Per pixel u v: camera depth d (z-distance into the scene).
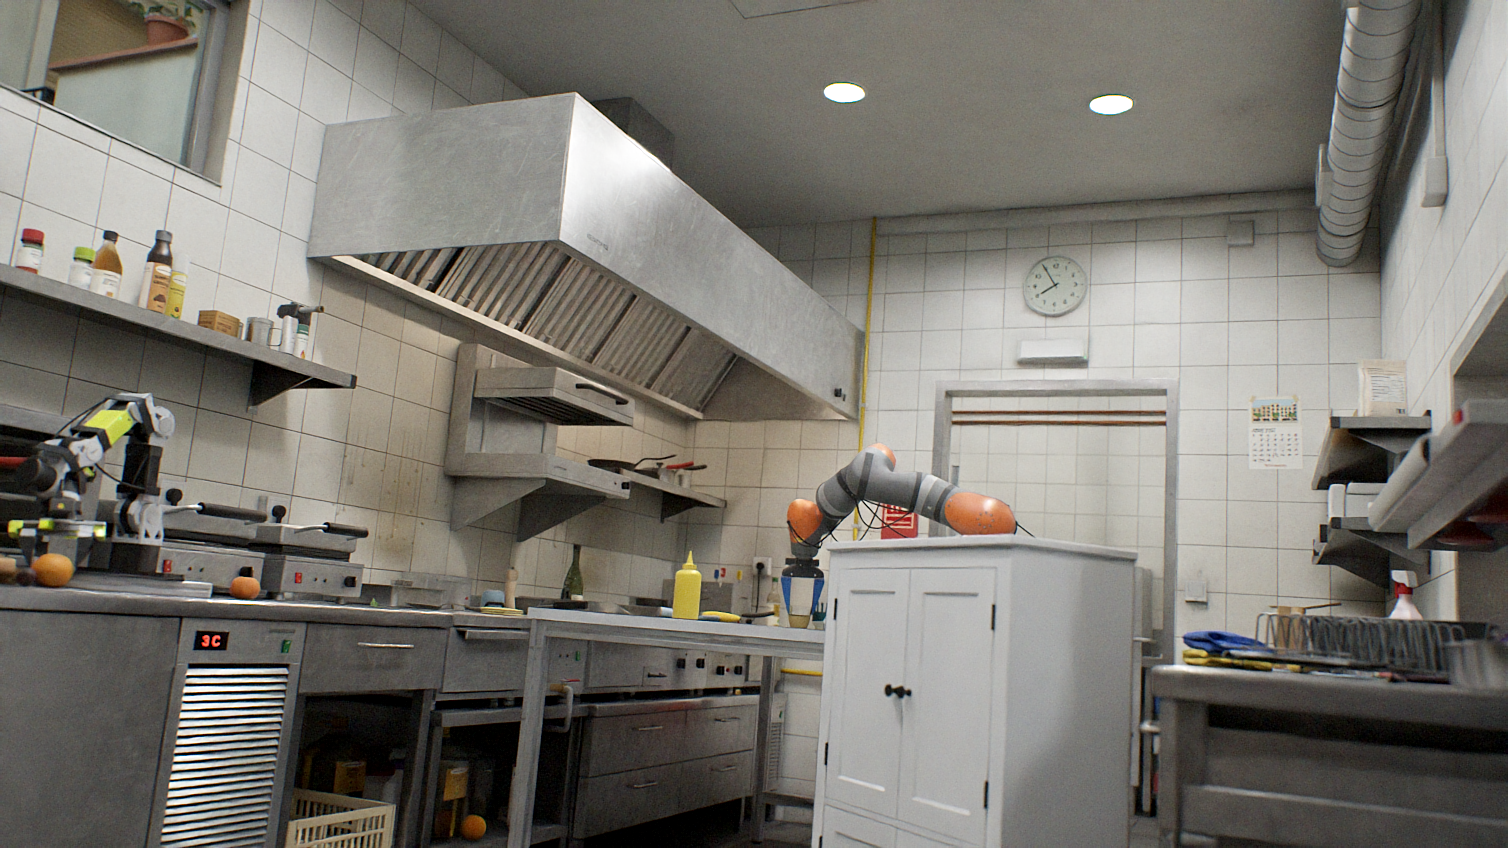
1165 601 5.065
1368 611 4.754
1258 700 1.505
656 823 5.220
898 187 5.514
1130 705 2.083
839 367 5.522
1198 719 1.538
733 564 5.912
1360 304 4.980
